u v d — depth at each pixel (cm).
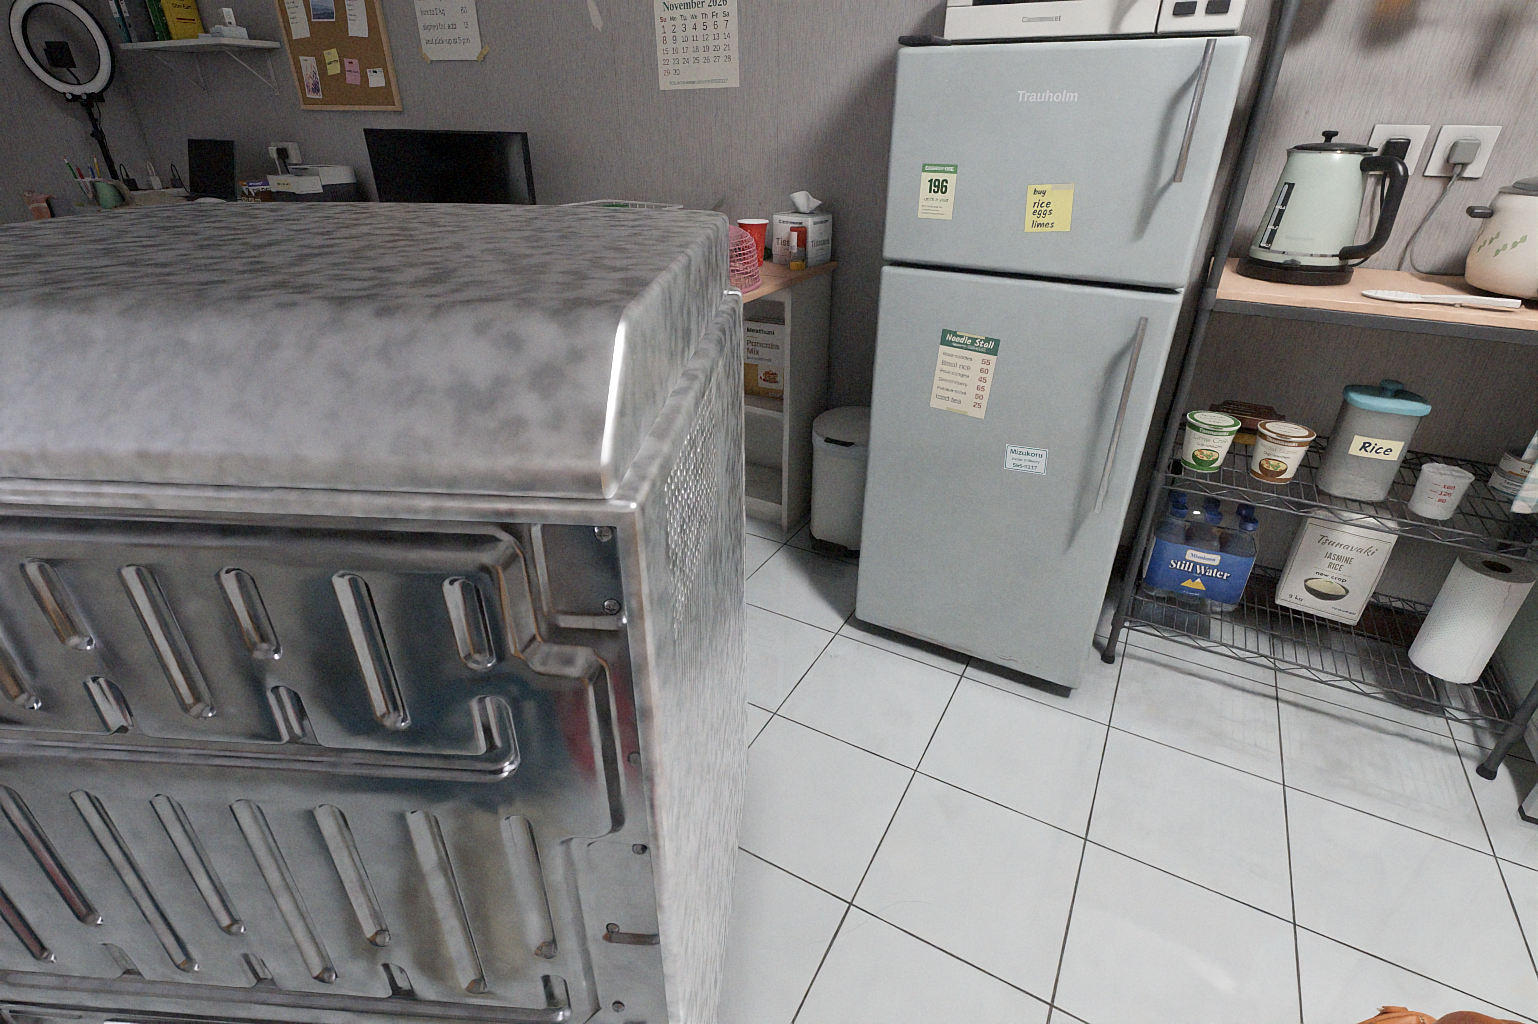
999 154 117.3
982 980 103.6
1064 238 117.6
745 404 205.9
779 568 197.6
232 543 45.9
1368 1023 84.6
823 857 120.6
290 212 85.3
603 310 44.4
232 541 45.9
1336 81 138.1
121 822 59.1
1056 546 139.5
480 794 54.9
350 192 272.2
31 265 54.9
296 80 272.1
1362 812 129.4
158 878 62.3
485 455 41.1
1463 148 131.2
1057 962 105.9
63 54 290.5
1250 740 144.2
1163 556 159.9
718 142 203.0
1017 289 124.2
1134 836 124.7
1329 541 151.9
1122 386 122.4
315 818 57.4
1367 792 133.3
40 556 47.0
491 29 223.9
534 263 57.5
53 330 44.6
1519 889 116.7
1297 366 159.2
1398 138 135.0
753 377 210.0
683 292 60.4
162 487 43.5
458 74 236.9
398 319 44.1
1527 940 109.4
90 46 316.0
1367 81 136.1
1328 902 114.5
